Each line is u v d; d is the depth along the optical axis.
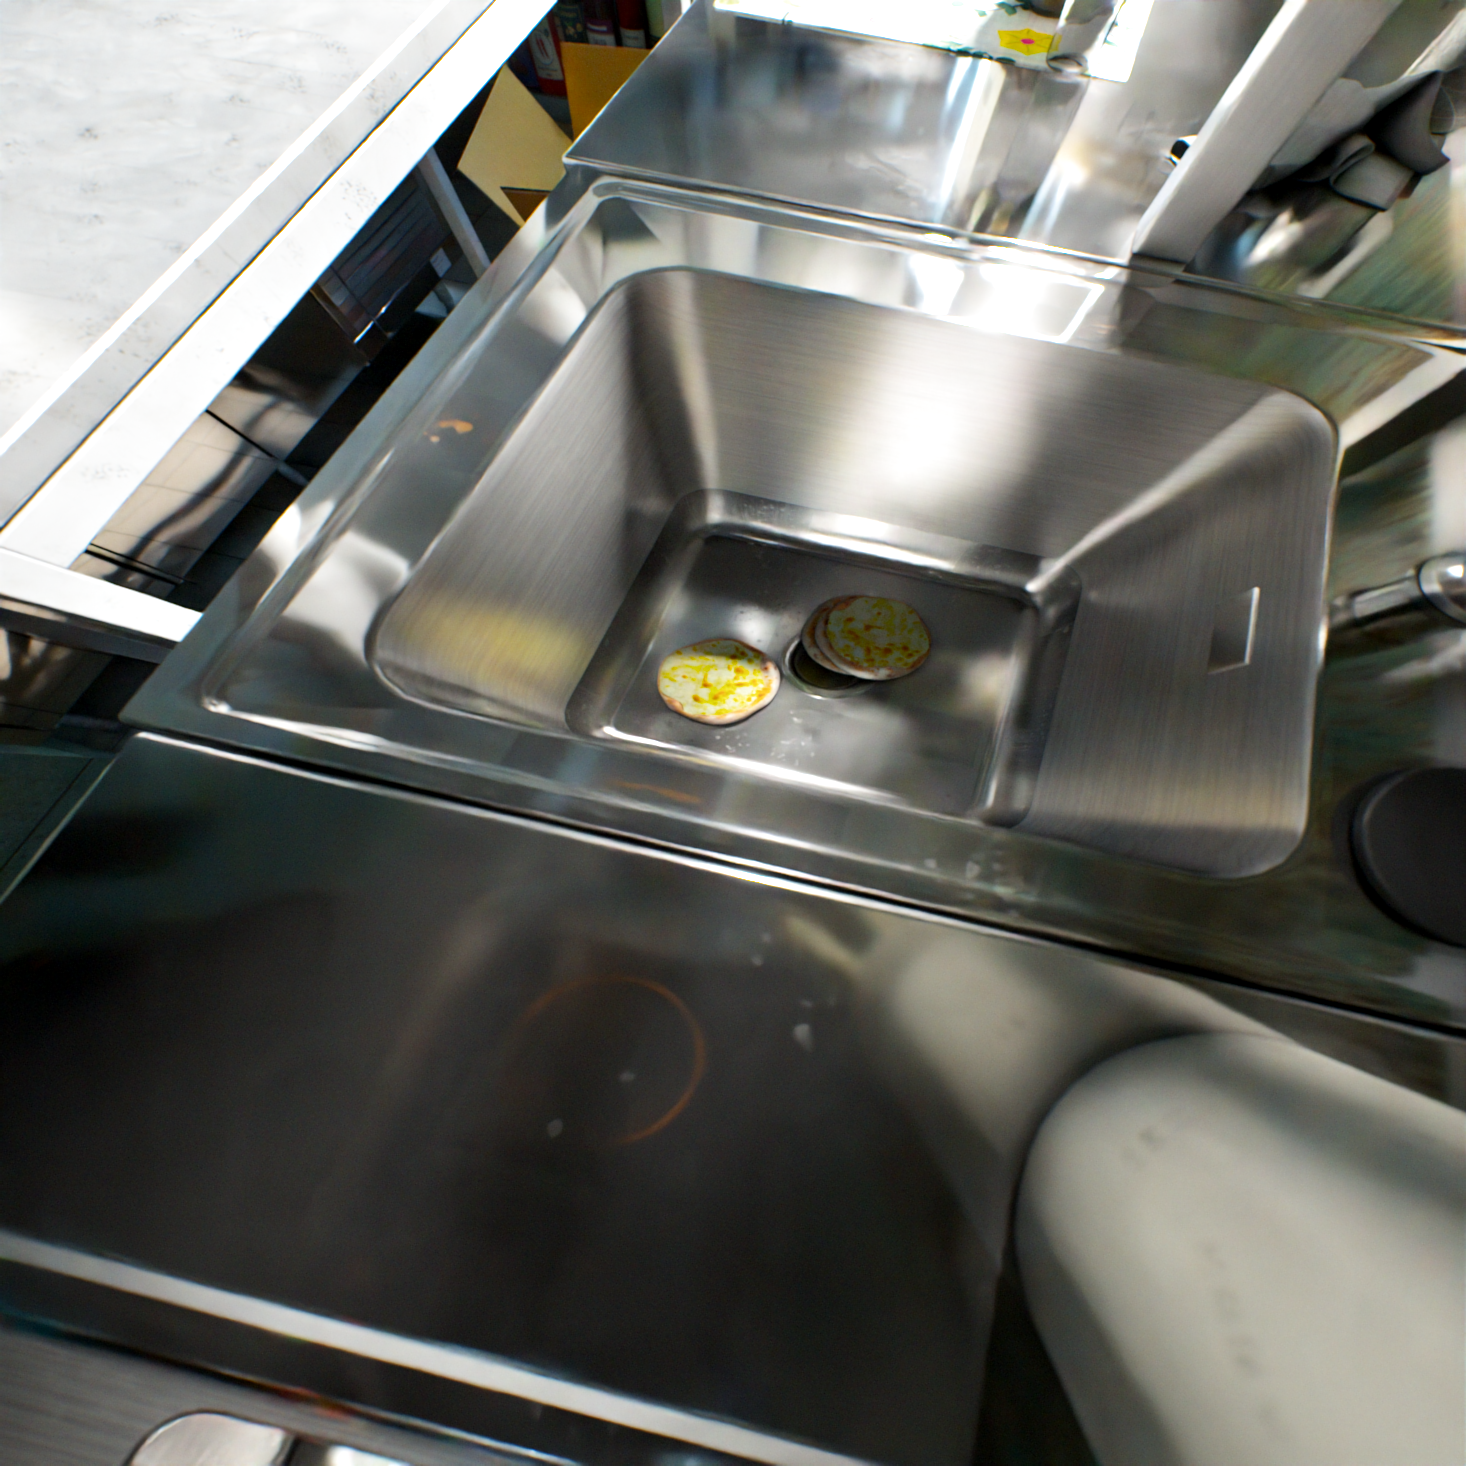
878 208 0.304
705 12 0.358
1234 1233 0.110
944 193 0.310
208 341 0.244
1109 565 0.438
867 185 0.309
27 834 0.885
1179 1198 0.123
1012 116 0.335
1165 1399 0.101
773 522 0.523
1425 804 0.203
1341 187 0.324
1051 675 0.463
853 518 0.489
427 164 0.689
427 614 0.242
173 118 0.255
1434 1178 0.106
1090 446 0.347
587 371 0.287
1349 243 0.310
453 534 0.240
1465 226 0.319
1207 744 0.270
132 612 0.249
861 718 0.488
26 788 0.862
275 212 0.252
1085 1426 0.124
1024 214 0.307
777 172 0.310
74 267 0.223
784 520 0.518
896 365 0.320
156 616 0.258
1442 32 0.322
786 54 0.347
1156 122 0.339
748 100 0.330
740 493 0.490
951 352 0.304
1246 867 0.210
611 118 0.320
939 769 0.476
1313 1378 0.087
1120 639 0.383
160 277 0.223
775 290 0.292
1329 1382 0.086
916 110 0.334
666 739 0.474
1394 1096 0.138
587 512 0.342
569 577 0.351
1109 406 0.315
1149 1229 0.122
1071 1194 0.143
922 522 0.471
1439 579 0.239
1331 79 0.222
